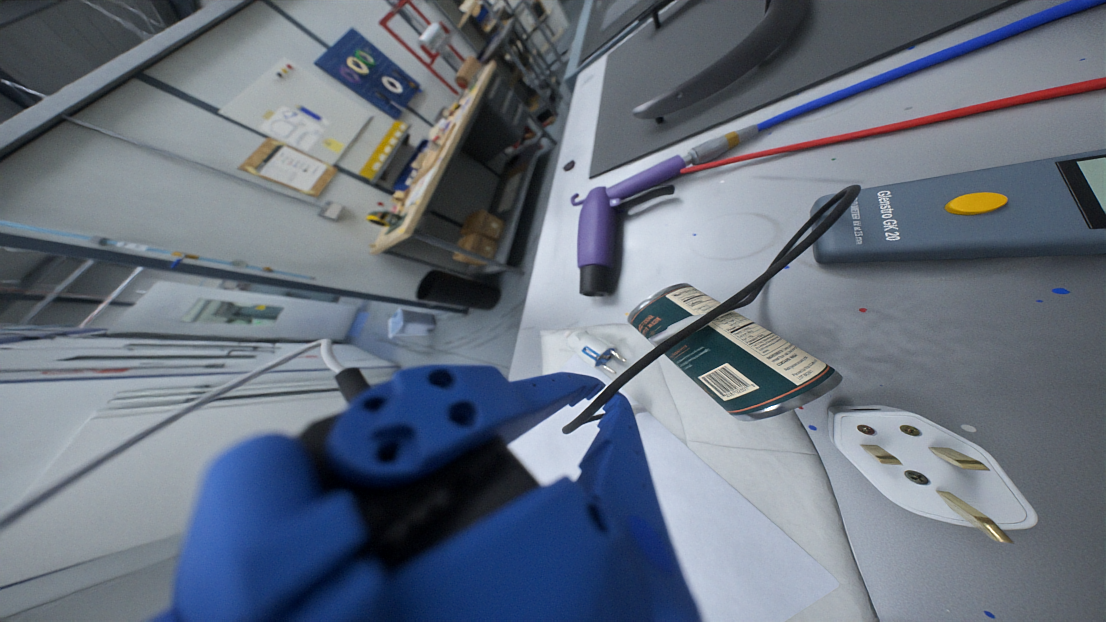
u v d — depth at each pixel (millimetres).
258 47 1279
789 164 204
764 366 115
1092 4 136
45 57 3386
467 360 1818
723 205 224
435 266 1839
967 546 99
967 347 118
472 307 1789
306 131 1389
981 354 115
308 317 4324
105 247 904
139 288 5742
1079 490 91
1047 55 141
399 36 1902
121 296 5561
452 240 2079
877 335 137
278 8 1356
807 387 105
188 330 3316
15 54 3159
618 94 418
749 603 125
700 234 226
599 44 588
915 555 105
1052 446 97
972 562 98
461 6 2207
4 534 1097
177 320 3271
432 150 1602
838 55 211
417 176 1522
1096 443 93
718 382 127
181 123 1065
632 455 60
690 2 398
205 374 1588
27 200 810
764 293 177
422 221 1244
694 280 212
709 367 130
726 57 250
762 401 111
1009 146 136
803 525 125
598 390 92
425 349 2328
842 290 153
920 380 122
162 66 1043
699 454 162
